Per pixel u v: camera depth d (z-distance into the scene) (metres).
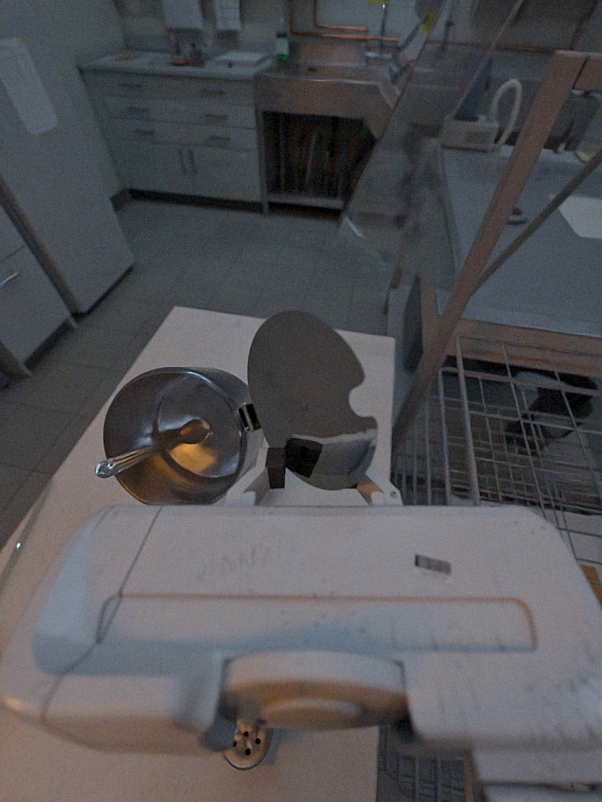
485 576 0.117
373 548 0.126
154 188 2.906
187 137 2.554
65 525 0.431
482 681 0.093
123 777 0.297
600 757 0.090
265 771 0.302
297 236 2.691
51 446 1.466
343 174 3.091
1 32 1.299
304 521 0.136
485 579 0.116
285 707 0.093
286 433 0.187
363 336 0.672
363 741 0.316
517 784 0.087
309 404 0.165
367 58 2.511
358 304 2.155
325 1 2.338
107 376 1.724
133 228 2.706
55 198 1.651
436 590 0.113
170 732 0.087
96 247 1.961
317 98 2.208
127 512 0.142
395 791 0.867
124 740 0.095
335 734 0.318
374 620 0.109
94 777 0.297
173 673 0.089
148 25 2.605
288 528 0.134
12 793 0.289
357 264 2.453
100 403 1.617
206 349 0.637
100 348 1.848
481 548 0.125
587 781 0.086
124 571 0.121
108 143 2.691
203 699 0.090
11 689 0.088
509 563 0.120
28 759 0.302
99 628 0.108
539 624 0.104
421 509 0.140
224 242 2.602
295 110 2.279
